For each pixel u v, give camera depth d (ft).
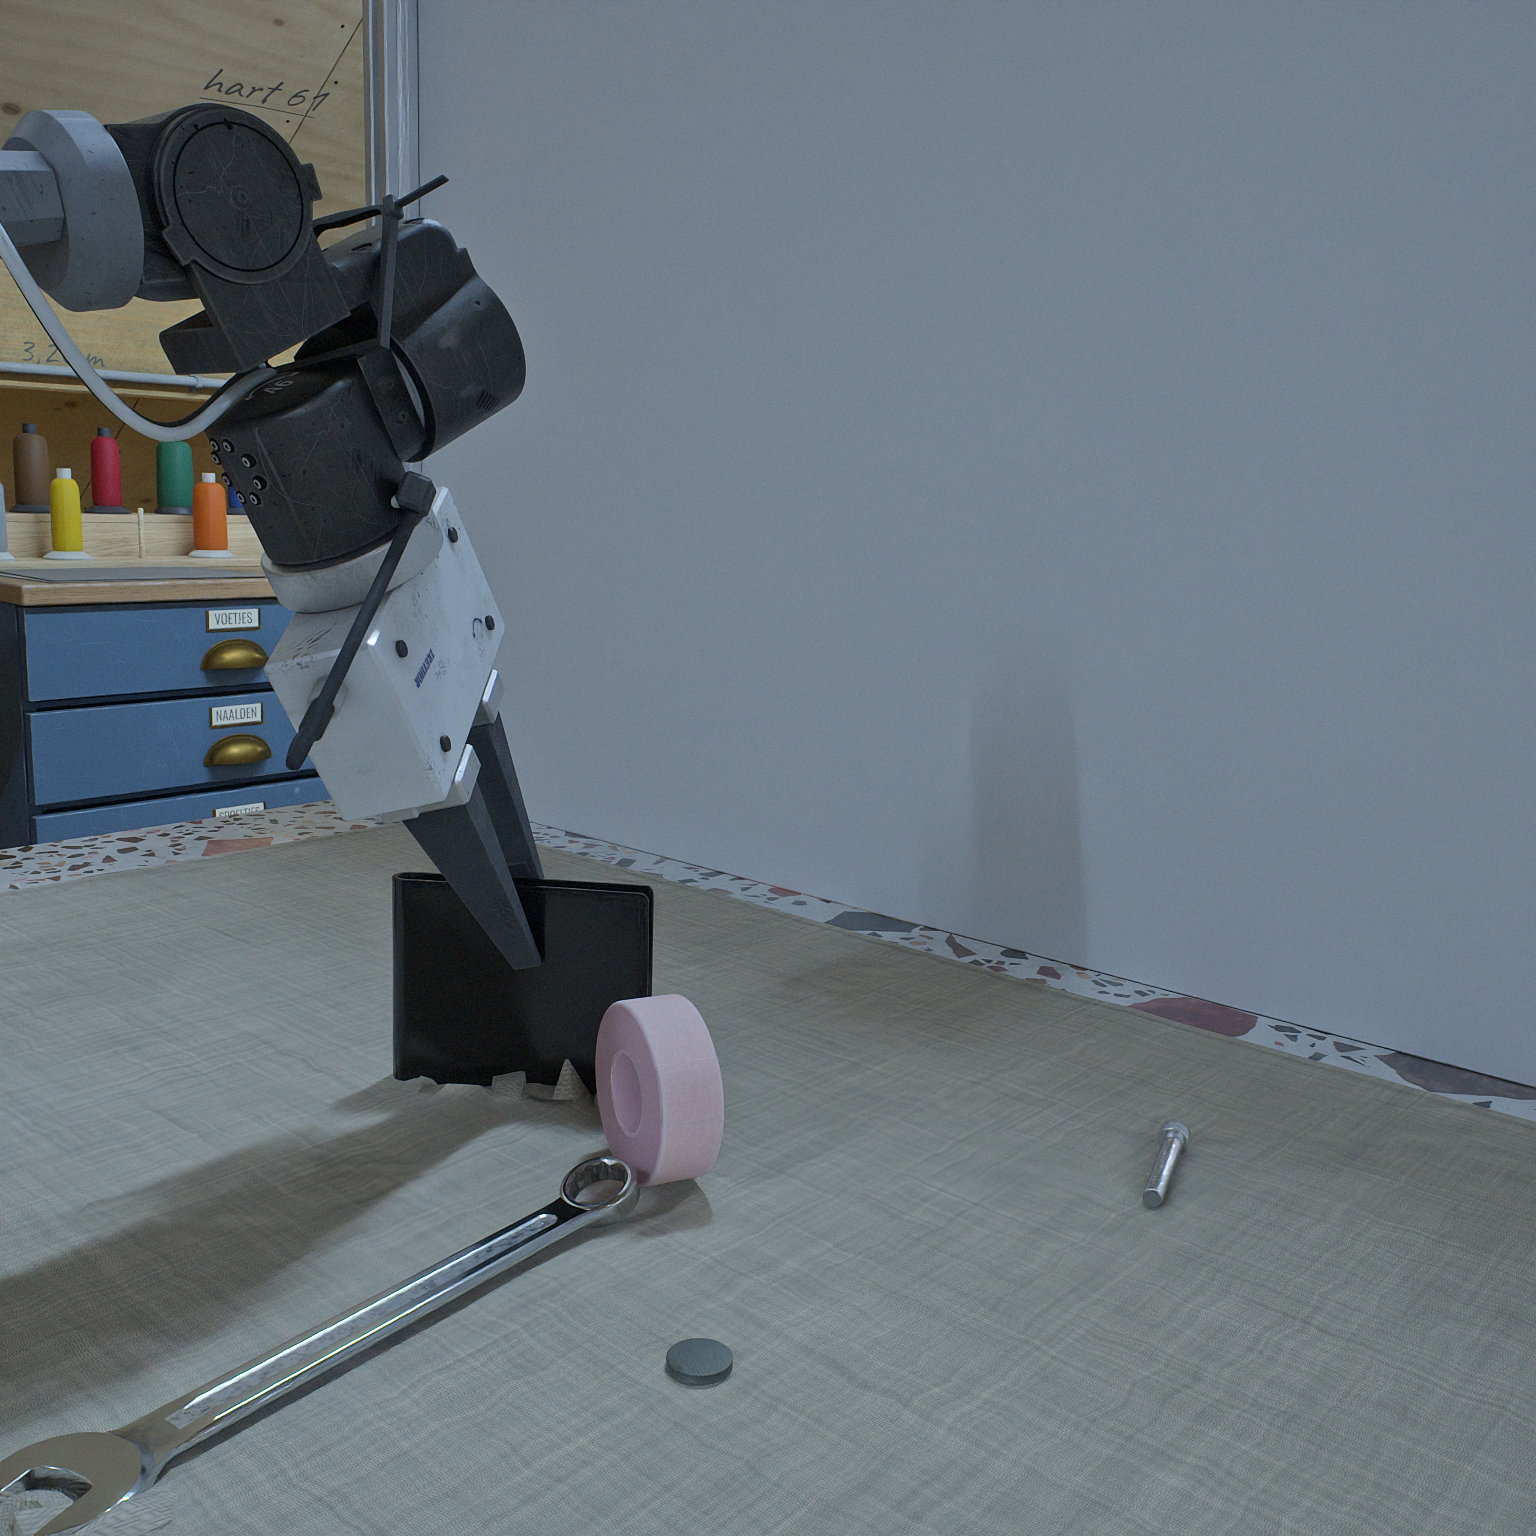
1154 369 2.539
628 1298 1.590
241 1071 2.153
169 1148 1.905
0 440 8.900
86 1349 1.469
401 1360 1.463
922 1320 1.571
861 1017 2.462
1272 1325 1.587
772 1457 1.342
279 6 6.968
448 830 1.872
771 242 3.052
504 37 3.503
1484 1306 1.640
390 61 3.659
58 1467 1.263
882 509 2.947
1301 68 2.323
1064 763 2.744
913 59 2.780
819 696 3.110
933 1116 2.075
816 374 3.016
